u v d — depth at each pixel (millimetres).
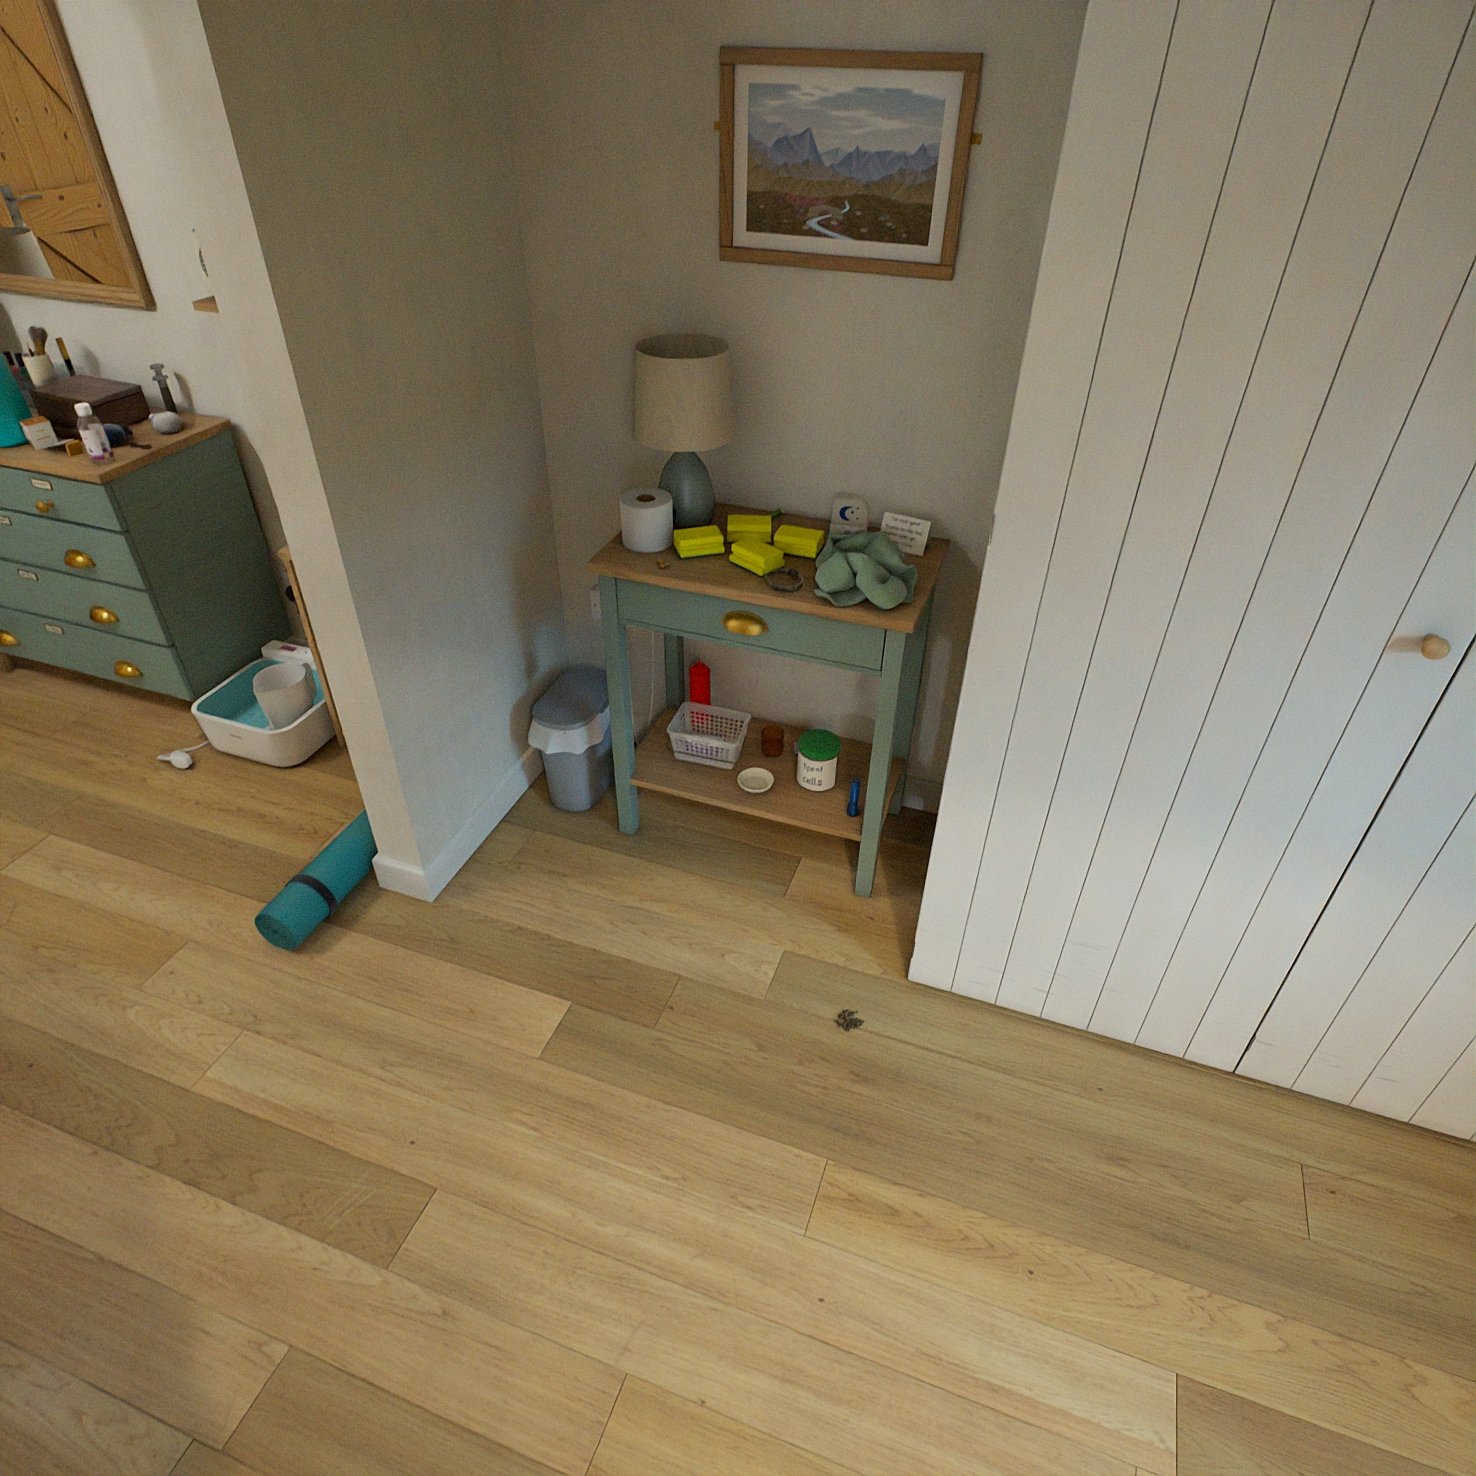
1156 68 1093
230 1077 1914
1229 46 1061
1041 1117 1868
